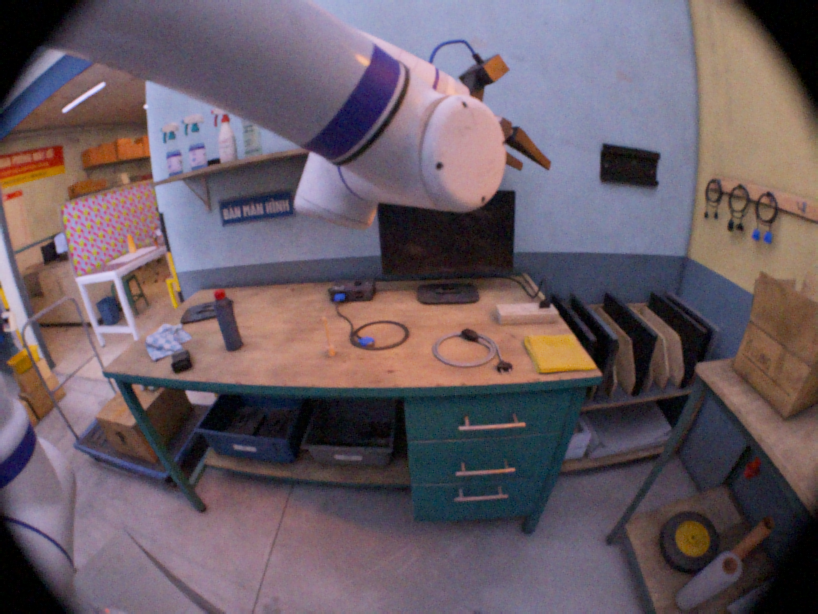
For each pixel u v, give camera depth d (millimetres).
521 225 1271
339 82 175
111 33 91
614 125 1062
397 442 1395
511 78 1025
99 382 2022
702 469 1061
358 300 1189
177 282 1426
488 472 840
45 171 3137
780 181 628
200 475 1220
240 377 798
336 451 1234
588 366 749
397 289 1278
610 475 1272
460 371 791
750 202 804
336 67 169
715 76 784
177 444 1329
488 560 1012
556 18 891
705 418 1106
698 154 1054
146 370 821
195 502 1134
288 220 1296
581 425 1307
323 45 157
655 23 820
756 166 729
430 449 861
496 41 963
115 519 1014
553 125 1092
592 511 1125
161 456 1004
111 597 259
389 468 1265
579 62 965
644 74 943
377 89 190
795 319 382
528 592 866
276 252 1356
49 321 3026
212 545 1030
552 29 916
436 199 253
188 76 138
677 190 1143
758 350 499
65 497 248
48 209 3373
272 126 194
